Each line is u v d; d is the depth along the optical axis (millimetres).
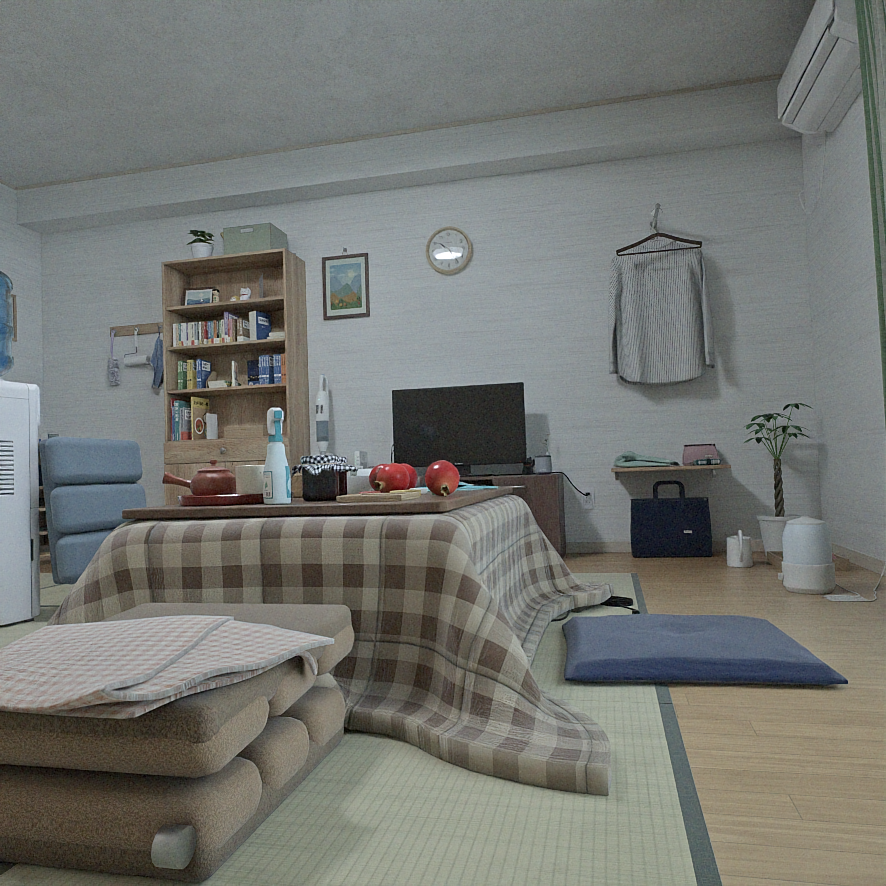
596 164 3964
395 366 4198
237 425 4411
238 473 1639
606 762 1048
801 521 2537
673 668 1528
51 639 1123
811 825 926
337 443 4268
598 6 2990
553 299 3998
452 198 4147
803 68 2865
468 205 4124
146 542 1507
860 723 1274
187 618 1161
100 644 1044
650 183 3895
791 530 2546
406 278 4198
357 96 3638
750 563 3189
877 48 2259
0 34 3040
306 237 4350
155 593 1488
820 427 3610
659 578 2954
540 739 1136
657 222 3881
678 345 3713
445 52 3281
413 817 984
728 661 1522
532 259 4031
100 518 2570
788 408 3705
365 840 926
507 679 1231
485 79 3520
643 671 1531
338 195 4308
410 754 1203
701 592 2605
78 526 2465
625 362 3792
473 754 1129
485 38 3185
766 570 3070
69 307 4725
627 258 3784
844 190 3115
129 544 1516
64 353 4724
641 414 3873
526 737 1145
